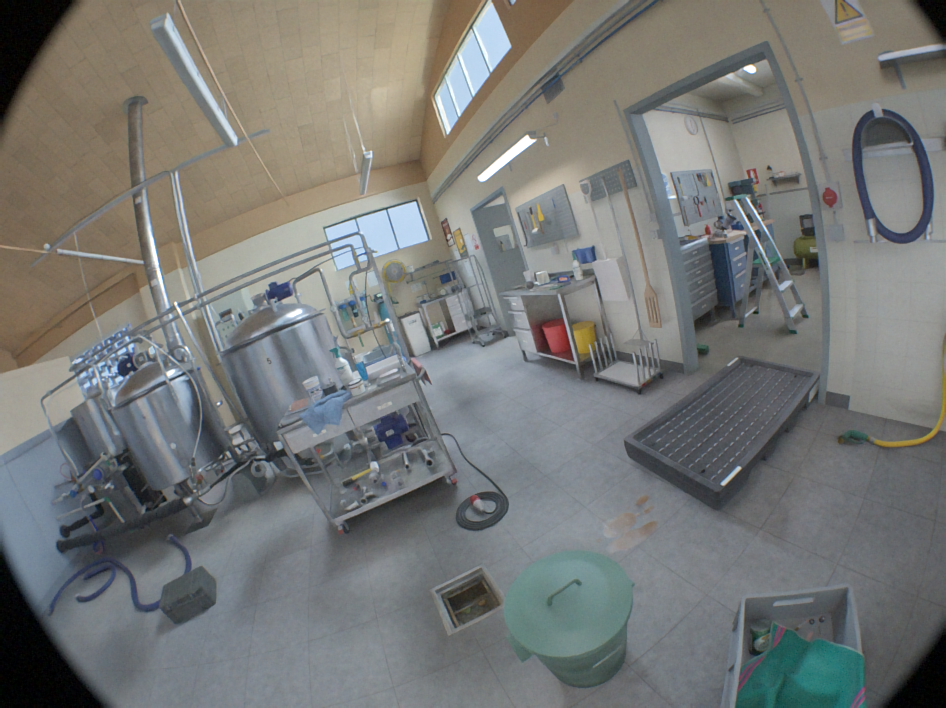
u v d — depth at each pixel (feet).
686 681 1.923
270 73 9.527
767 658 1.661
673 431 5.719
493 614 3.645
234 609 3.920
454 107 13.880
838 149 3.037
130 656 1.958
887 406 3.334
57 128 3.712
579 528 4.796
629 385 8.383
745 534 3.357
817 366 5.836
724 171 13.320
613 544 4.243
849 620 1.236
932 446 2.182
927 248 2.156
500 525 5.410
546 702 2.230
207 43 6.317
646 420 7.009
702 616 2.592
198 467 7.312
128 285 12.917
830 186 3.358
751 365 6.645
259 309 8.922
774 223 13.914
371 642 3.396
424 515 6.195
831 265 3.952
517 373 12.496
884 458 2.805
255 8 6.227
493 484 6.642
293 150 14.518
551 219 10.975
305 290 18.380
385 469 7.389
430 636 3.437
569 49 6.788
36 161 3.647
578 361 10.031
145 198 7.248
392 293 20.660
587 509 5.148
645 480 5.289
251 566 5.189
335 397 5.876
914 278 2.510
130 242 11.645
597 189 8.567
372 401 5.845
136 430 6.052
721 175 13.185
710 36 3.909
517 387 11.239
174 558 5.343
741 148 13.753
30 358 8.522
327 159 16.475
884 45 1.365
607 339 9.761
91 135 5.447
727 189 13.460
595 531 4.619
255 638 3.318
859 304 3.619
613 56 6.008
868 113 2.095
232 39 6.885
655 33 4.805
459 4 9.513
